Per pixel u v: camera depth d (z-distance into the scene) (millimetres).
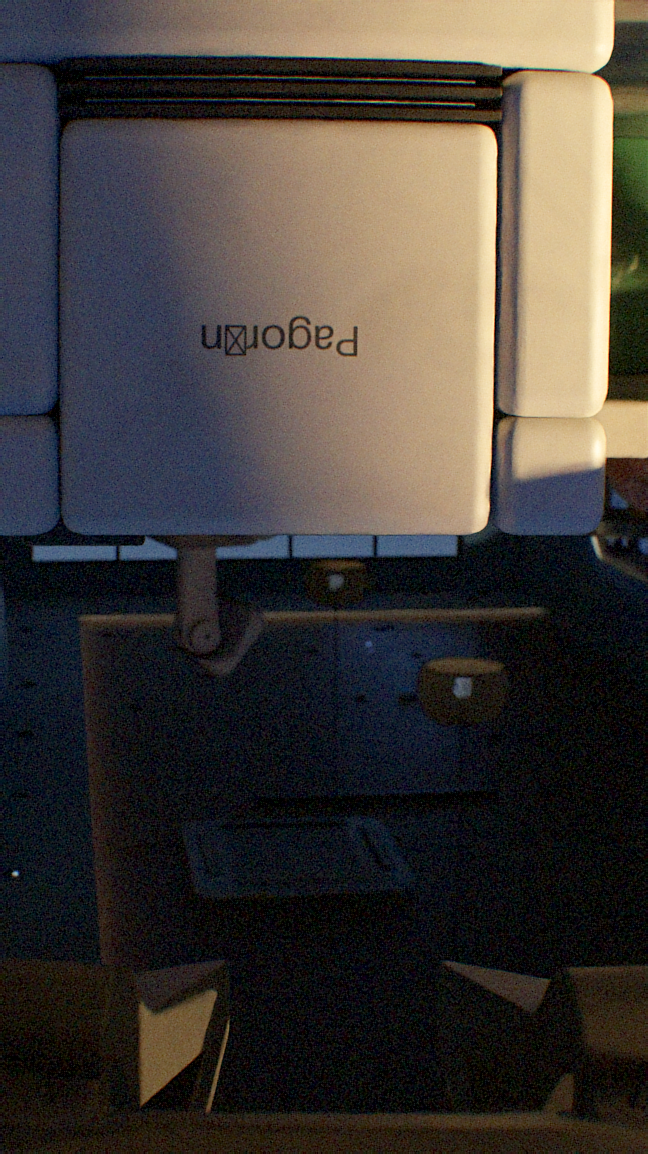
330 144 337
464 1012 211
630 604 11396
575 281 345
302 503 349
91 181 335
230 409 345
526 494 352
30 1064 154
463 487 351
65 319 341
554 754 9572
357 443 348
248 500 348
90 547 13768
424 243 341
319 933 6895
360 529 352
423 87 337
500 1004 190
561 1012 163
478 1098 203
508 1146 114
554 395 349
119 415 343
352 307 343
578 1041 156
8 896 7049
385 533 354
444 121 342
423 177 339
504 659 11963
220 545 2885
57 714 10045
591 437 351
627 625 11463
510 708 10592
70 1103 148
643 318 838
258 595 13890
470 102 348
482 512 353
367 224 340
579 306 346
